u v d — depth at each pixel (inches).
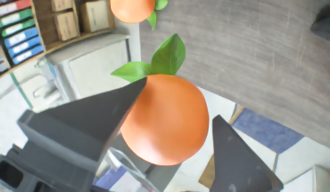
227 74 11.03
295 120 8.90
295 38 6.38
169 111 3.88
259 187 2.52
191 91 4.49
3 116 31.80
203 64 11.91
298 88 7.74
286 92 8.52
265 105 10.19
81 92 45.75
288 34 6.57
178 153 4.09
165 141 3.88
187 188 123.55
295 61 7.09
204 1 8.77
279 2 5.87
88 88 47.98
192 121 4.03
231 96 11.88
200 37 10.67
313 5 4.53
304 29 5.69
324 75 5.96
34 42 30.97
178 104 3.98
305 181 32.61
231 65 10.40
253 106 10.97
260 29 7.62
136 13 9.22
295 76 7.54
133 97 2.51
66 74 38.40
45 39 40.33
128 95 2.47
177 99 4.04
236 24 8.45
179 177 116.09
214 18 9.13
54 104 51.83
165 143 3.89
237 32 8.73
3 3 17.68
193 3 9.32
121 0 8.19
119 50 53.90
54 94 49.88
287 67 7.67
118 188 166.04
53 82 50.91
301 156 35.87
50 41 42.71
